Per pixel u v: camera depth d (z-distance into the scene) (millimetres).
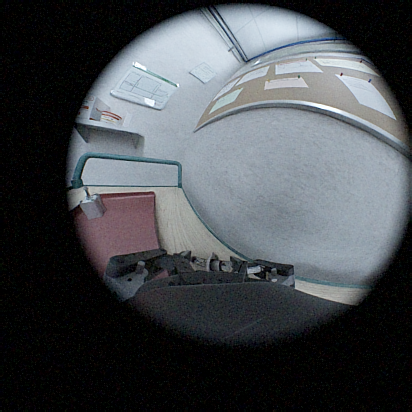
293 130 94
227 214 177
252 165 144
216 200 202
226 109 191
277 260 81
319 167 70
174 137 364
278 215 109
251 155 145
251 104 127
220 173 194
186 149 471
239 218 156
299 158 93
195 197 296
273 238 106
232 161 172
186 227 111
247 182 149
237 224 158
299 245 67
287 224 96
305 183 87
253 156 143
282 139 109
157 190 157
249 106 134
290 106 81
